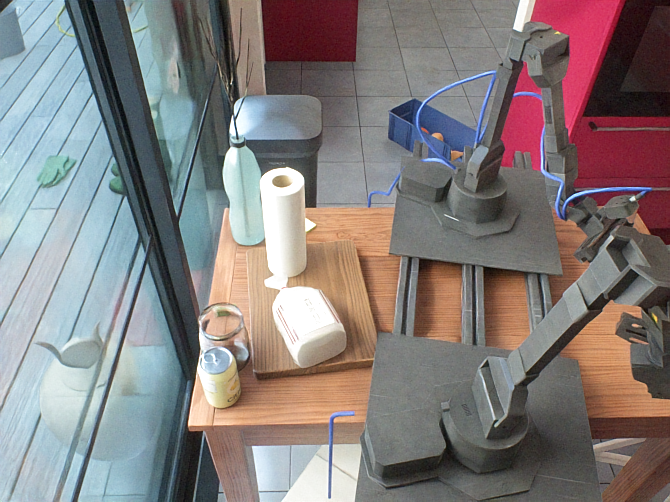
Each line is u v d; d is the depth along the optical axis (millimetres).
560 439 929
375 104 3263
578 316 666
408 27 4046
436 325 1153
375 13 4216
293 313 1024
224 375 937
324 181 2731
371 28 4021
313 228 1353
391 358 1038
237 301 1189
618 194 2157
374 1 4384
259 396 1028
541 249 1254
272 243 1144
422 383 1001
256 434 1056
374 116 3168
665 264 638
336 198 2640
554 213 1415
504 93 1108
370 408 963
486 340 1128
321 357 1034
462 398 888
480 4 4382
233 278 1236
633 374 821
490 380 845
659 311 668
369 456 892
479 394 862
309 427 1003
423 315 1171
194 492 1645
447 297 1208
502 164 2665
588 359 1100
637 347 815
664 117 1919
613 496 1396
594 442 1788
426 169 1370
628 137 1972
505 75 1082
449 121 2879
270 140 1820
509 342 1126
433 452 853
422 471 877
